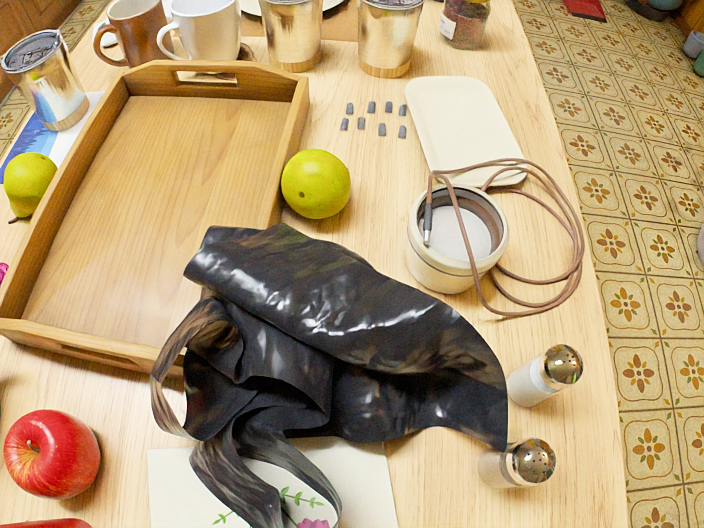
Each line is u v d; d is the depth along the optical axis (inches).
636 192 58.26
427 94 21.28
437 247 15.25
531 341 15.43
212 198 17.45
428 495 12.77
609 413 14.14
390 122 20.48
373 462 13.05
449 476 13.08
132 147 18.73
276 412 11.90
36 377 13.71
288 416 11.81
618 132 64.46
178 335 11.68
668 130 66.26
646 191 58.53
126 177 17.85
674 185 59.71
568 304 16.22
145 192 17.49
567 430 13.85
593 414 14.13
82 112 19.84
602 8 84.32
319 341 11.36
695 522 36.46
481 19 22.17
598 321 15.91
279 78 19.12
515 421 13.99
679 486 38.44
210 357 12.20
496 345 15.31
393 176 18.84
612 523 12.23
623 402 43.25
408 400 13.24
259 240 13.58
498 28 25.49
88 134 17.56
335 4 24.27
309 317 11.50
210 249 12.37
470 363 12.12
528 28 77.97
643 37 82.28
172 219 16.88
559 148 20.35
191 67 18.78
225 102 20.29
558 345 12.00
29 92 16.86
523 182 19.09
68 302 14.88
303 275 12.39
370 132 20.09
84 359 14.10
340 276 12.51
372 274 12.58
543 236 17.71
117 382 13.94
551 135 20.77
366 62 21.62
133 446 12.94
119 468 12.53
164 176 17.93
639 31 83.51
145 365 12.90
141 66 18.97
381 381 12.61
